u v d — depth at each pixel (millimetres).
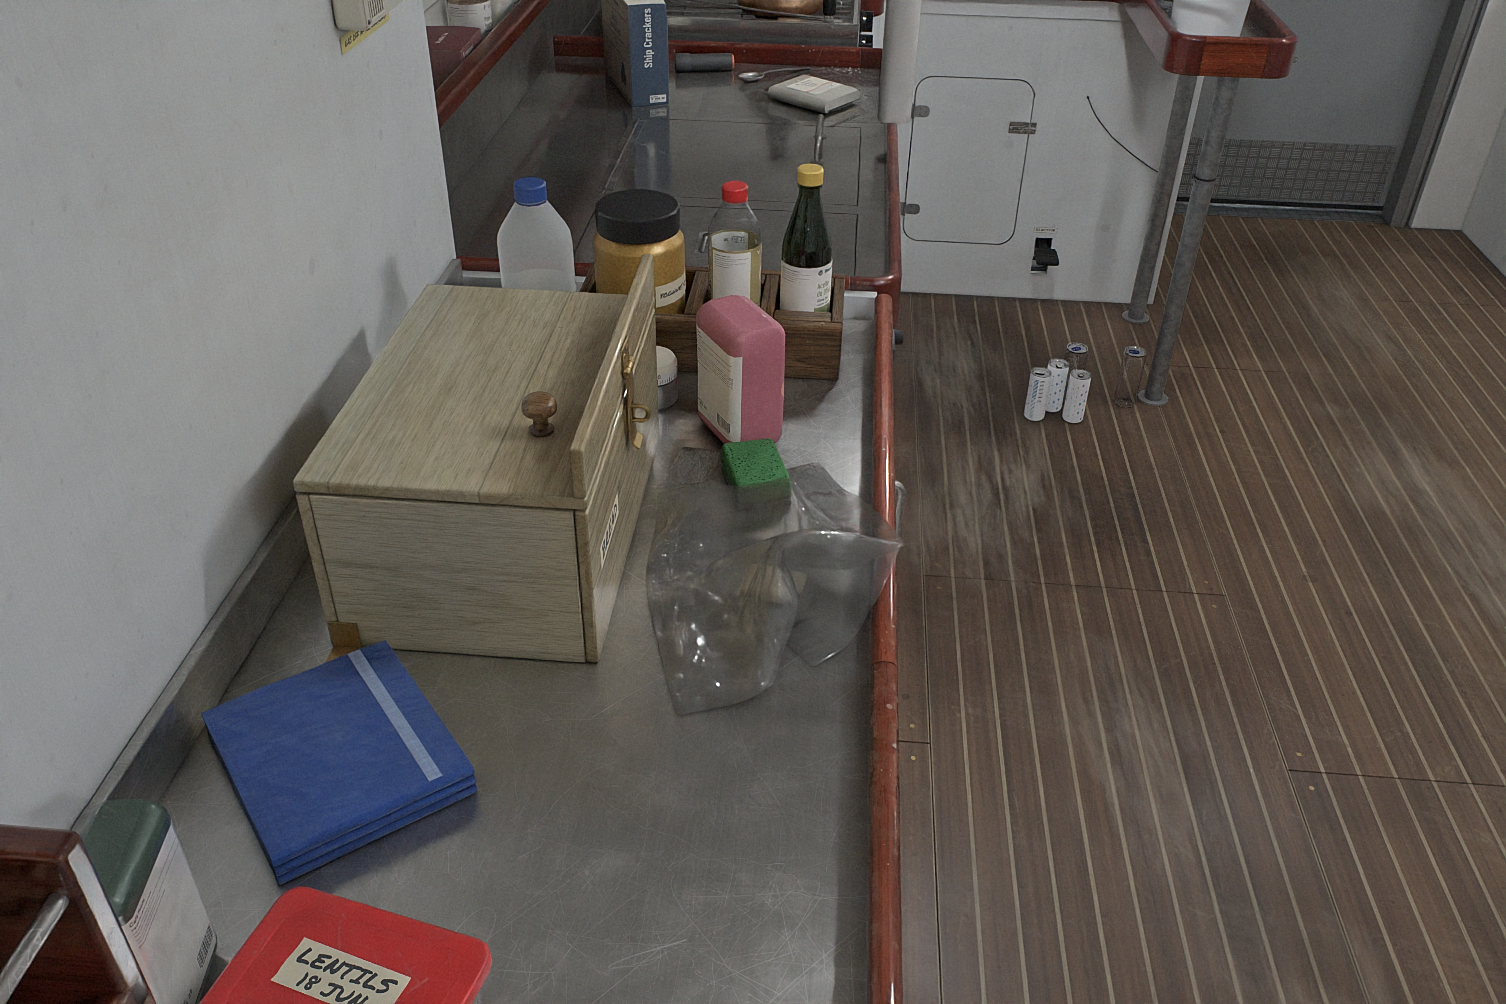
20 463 815
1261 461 3110
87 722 909
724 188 1490
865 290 1704
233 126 1068
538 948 887
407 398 1147
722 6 2802
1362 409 3323
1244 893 2051
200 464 1049
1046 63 3429
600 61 2640
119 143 903
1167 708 2398
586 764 1030
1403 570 2759
